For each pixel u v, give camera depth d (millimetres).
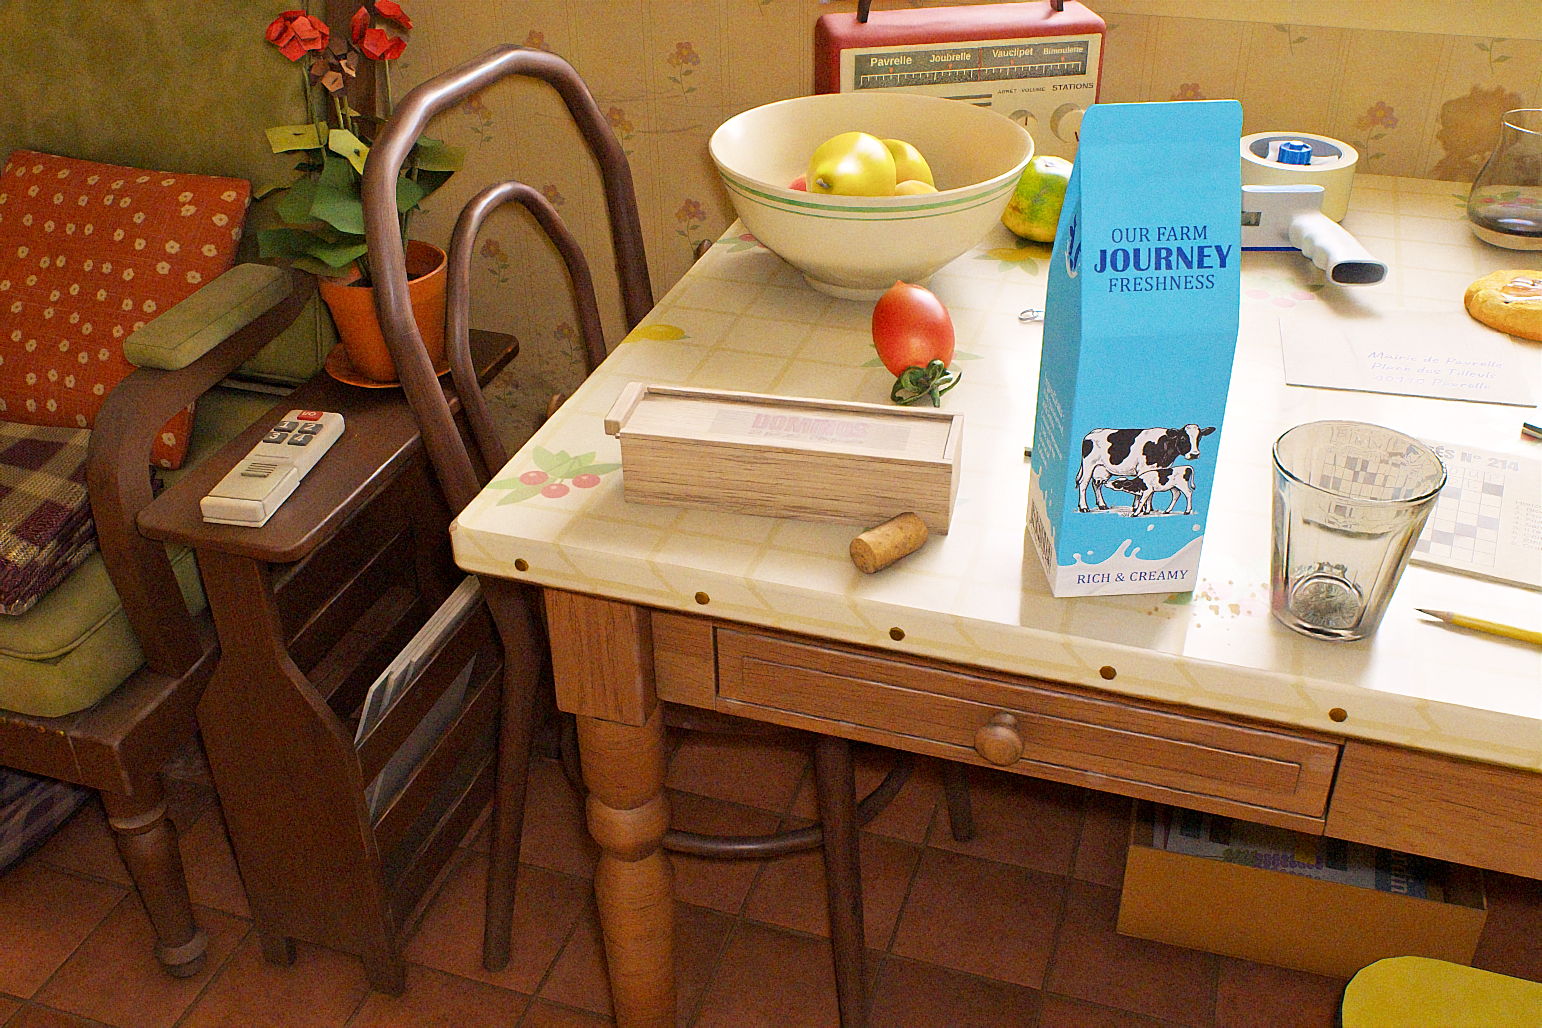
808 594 846
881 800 1411
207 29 1619
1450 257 1231
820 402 929
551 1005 1534
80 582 1429
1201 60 1454
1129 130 734
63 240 1621
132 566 1329
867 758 1842
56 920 1641
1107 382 763
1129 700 879
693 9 1591
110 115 1681
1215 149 739
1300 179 1250
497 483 950
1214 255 744
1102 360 757
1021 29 1308
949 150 1247
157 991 1556
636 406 936
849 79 1301
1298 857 1657
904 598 838
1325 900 1497
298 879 1492
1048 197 1231
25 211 1640
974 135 1229
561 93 1388
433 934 1615
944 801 1777
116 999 1548
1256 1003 1522
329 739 1364
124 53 1654
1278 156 1292
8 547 1369
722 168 1119
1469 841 854
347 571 1702
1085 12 1333
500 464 1310
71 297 1600
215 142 1657
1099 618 819
